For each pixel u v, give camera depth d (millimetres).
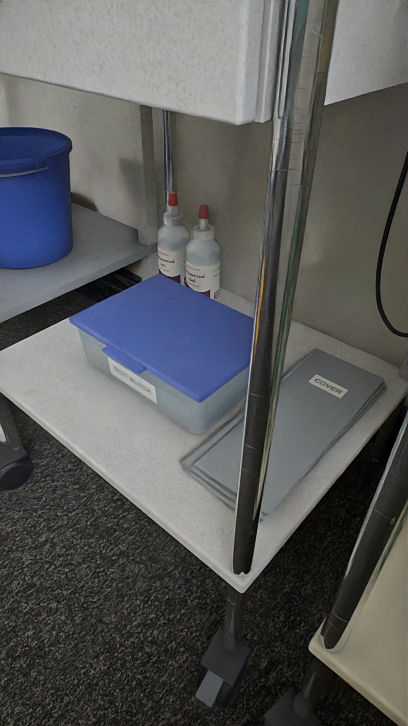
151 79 230
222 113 213
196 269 759
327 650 411
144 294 711
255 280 931
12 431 787
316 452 564
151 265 1031
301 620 683
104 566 740
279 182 228
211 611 690
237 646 568
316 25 188
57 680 620
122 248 989
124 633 665
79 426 611
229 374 573
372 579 331
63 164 851
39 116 1139
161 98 231
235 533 423
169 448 585
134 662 637
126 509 819
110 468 560
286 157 220
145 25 218
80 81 262
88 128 1044
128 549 762
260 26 194
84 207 1157
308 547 770
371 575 327
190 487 542
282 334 283
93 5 232
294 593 713
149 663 637
